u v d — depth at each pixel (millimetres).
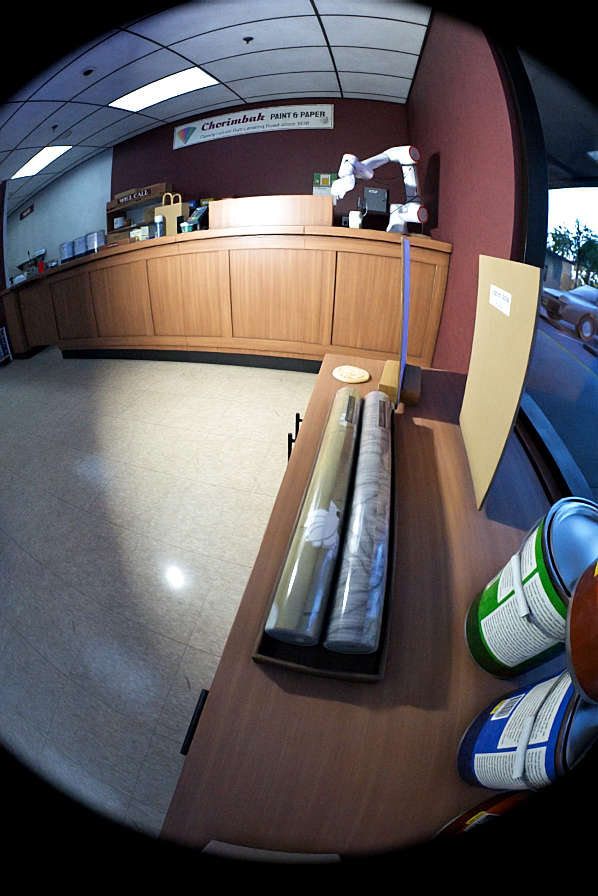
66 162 2287
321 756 175
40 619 552
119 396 1689
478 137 647
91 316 1969
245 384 1813
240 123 2379
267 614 311
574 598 140
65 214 3256
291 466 570
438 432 670
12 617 502
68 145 1740
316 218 1415
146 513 998
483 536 427
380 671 248
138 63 644
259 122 2359
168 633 649
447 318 1429
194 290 1754
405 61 901
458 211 1120
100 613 649
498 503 485
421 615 329
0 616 476
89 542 854
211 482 1151
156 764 289
